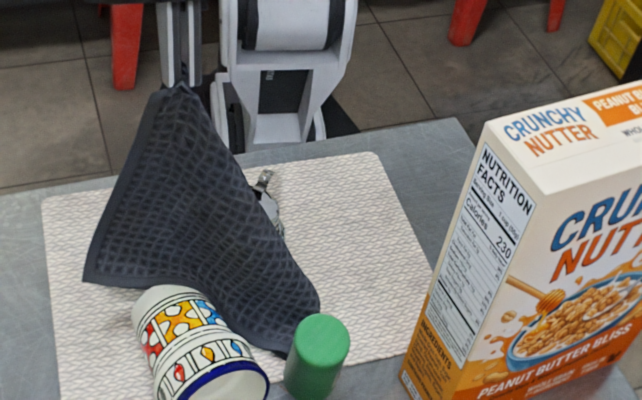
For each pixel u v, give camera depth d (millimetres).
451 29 2248
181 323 642
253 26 1172
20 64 2015
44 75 1998
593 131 495
